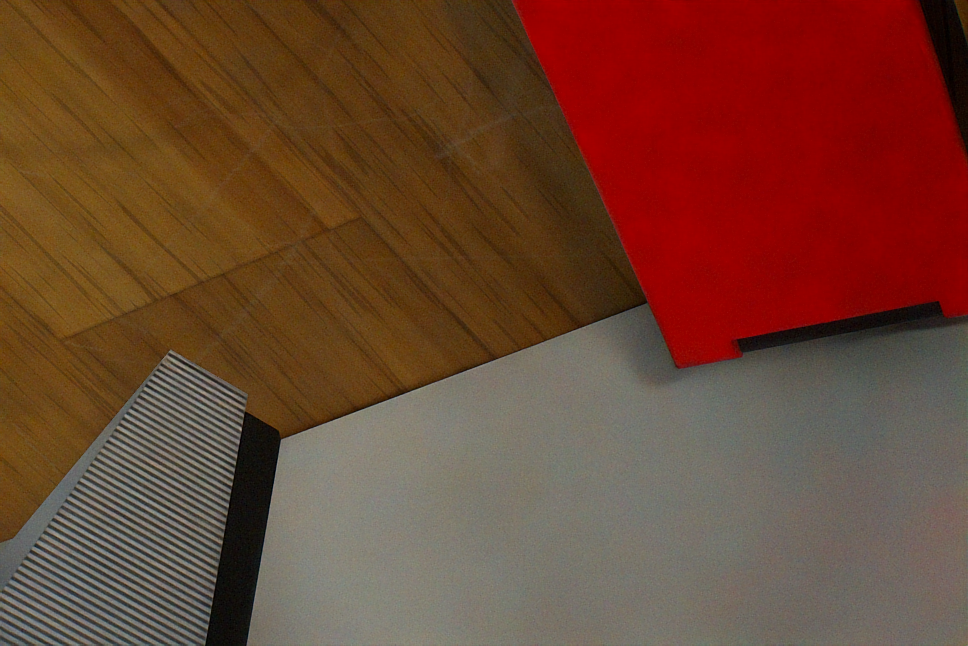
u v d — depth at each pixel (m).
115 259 0.302
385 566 0.297
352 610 0.296
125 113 0.285
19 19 0.277
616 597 0.274
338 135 0.284
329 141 0.285
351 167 0.287
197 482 0.098
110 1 0.274
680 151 0.243
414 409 0.309
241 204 0.293
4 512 0.337
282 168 0.289
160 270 0.302
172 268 0.302
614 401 0.290
